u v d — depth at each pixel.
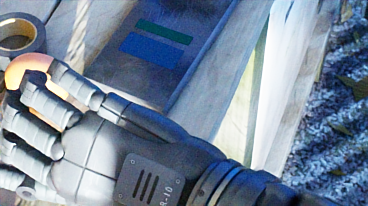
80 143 0.601
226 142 1.218
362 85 1.937
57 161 0.610
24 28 0.844
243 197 0.561
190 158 0.590
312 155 1.820
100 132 0.598
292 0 1.284
